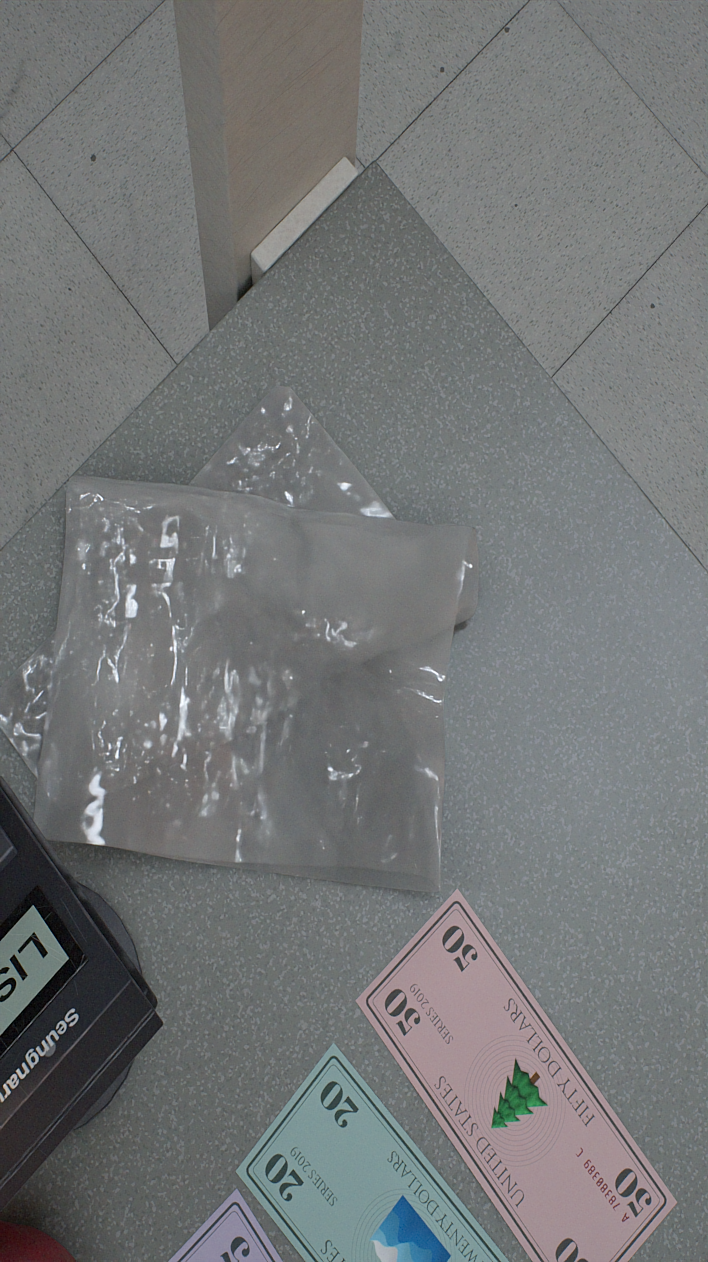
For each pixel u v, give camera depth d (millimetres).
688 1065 756
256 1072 750
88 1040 574
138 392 1846
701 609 803
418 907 768
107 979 579
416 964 762
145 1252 732
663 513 1832
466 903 769
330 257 838
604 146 1927
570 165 1921
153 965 759
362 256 838
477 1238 736
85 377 1848
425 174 1913
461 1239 736
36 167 1902
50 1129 582
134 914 764
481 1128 746
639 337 1877
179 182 1903
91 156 1907
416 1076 751
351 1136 744
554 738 787
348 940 764
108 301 1869
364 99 1932
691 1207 742
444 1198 739
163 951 760
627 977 763
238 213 798
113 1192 737
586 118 1935
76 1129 741
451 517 809
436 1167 743
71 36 1940
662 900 772
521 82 1943
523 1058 753
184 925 763
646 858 776
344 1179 740
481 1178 741
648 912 770
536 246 1898
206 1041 752
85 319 1863
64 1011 579
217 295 895
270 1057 751
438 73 1942
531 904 770
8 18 1943
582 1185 742
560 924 768
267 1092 748
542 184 1915
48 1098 574
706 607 803
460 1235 736
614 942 767
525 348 830
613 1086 753
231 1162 741
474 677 792
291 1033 754
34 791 775
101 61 1934
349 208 844
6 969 595
